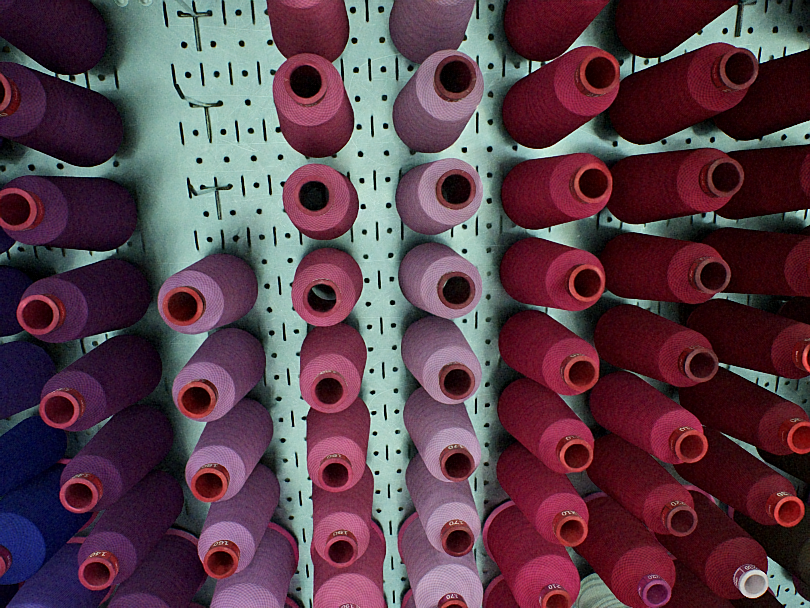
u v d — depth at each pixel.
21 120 0.426
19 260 0.609
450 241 0.643
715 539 0.662
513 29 0.538
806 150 0.503
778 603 0.781
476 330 0.676
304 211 0.445
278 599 0.624
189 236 0.617
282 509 0.722
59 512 0.607
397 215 0.630
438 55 0.447
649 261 0.544
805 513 0.694
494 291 0.664
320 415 0.598
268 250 0.628
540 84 0.486
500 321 0.698
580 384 0.517
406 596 0.765
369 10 0.570
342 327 0.614
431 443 0.543
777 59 0.533
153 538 0.587
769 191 0.536
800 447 0.555
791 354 0.537
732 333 0.597
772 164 0.531
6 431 0.661
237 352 0.560
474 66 0.450
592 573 0.793
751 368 0.590
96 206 0.499
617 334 0.612
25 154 0.580
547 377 0.530
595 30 0.593
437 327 0.589
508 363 0.640
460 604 0.605
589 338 0.692
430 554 0.653
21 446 0.578
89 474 0.509
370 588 0.622
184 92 0.576
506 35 0.556
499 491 0.742
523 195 0.542
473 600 0.628
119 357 0.555
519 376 0.698
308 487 0.716
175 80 0.592
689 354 0.515
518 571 0.640
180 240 0.617
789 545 0.677
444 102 0.445
